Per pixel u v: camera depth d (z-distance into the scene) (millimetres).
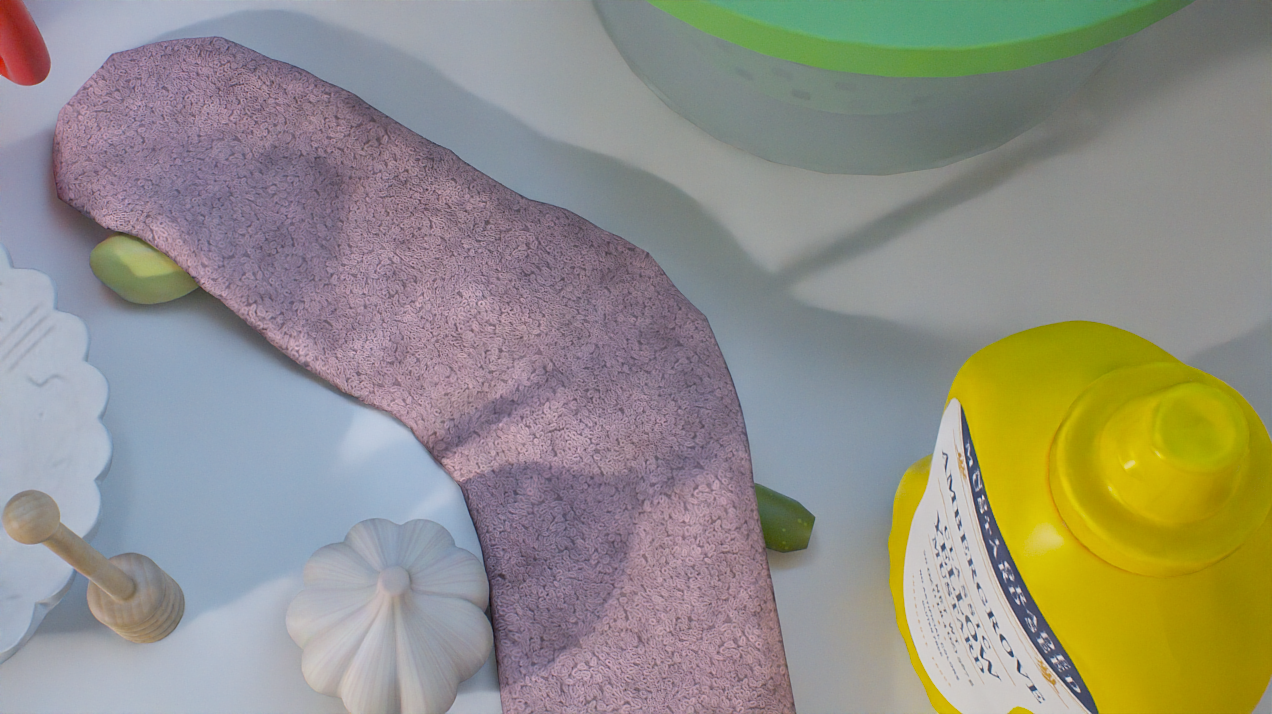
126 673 505
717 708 488
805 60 433
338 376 524
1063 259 542
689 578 494
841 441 524
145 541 517
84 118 553
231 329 538
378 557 478
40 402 512
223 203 535
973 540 405
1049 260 542
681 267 543
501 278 525
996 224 546
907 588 483
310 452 525
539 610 499
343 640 471
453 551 488
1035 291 539
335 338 527
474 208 539
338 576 479
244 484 522
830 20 423
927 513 449
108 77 558
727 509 494
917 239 545
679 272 543
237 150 547
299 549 516
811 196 550
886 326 536
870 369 531
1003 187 550
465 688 502
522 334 520
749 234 546
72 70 568
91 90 556
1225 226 545
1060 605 359
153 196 532
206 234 526
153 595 485
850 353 533
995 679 431
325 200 543
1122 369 350
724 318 537
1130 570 347
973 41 421
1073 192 550
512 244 531
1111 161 553
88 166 543
